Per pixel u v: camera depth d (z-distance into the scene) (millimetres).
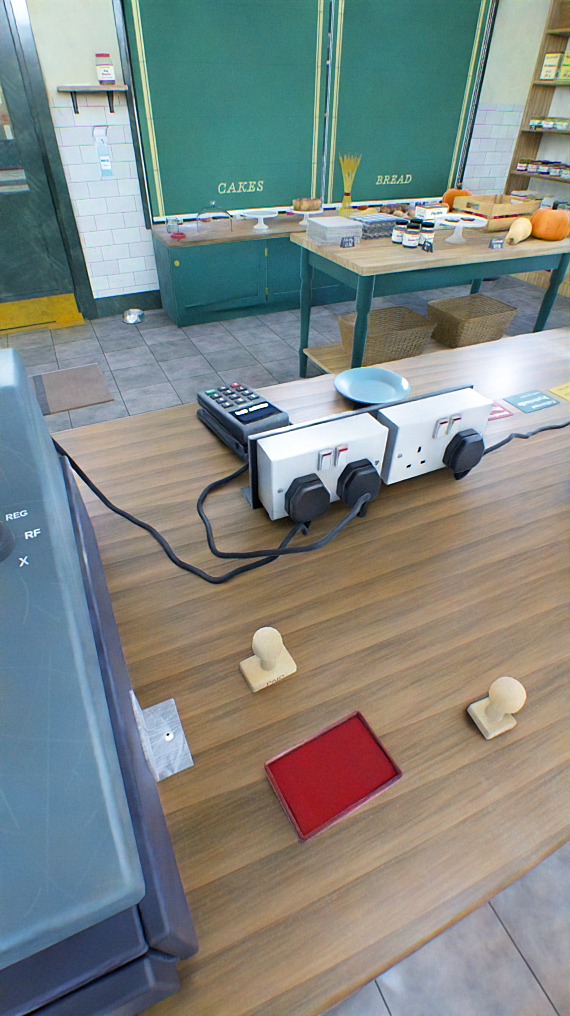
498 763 359
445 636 445
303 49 3044
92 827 202
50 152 2840
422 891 299
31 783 209
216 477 626
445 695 401
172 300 3354
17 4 2375
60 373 2866
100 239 3272
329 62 3139
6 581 266
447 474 635
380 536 545
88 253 3294
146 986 197
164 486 611
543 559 520
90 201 3106
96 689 254
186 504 585
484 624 456
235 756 363
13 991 184
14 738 220
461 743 371
